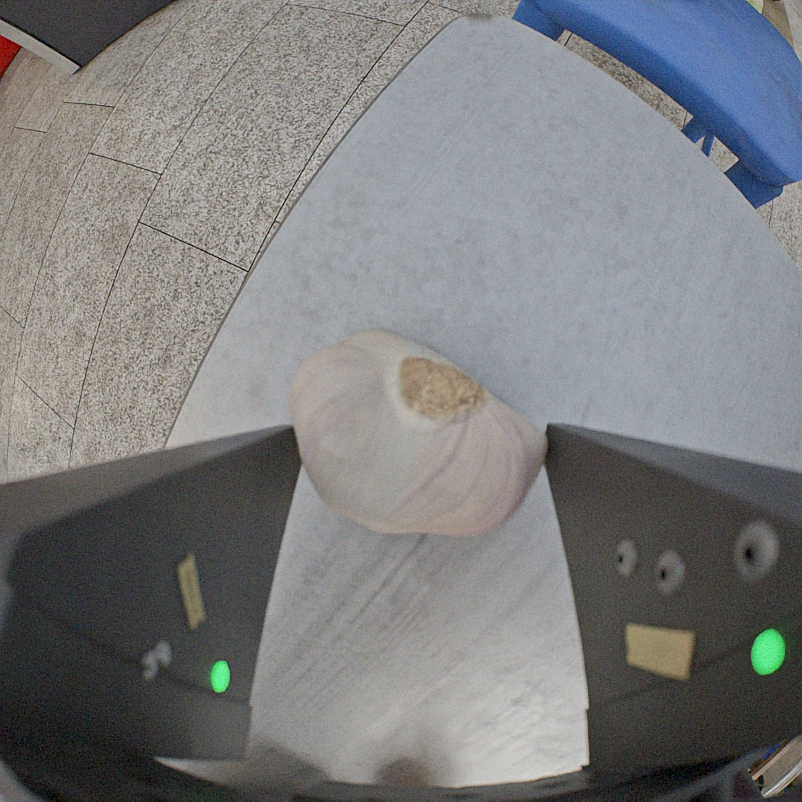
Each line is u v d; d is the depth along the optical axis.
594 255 0.125
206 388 0.141
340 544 0.147
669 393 0.131
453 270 0.130
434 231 0.128
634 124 0.115
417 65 0.118
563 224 0.125
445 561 0.146
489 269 0.129
